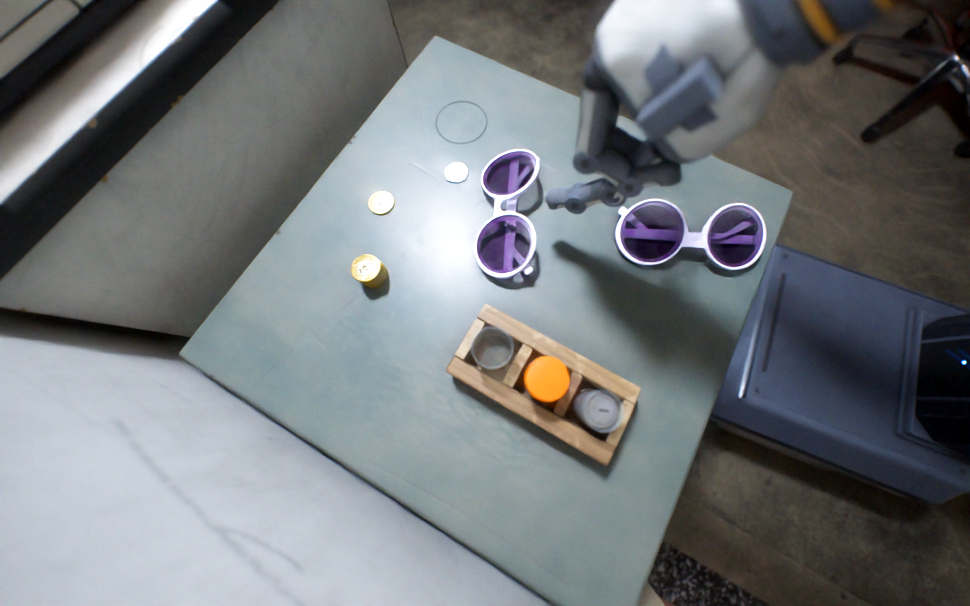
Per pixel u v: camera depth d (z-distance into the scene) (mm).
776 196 331
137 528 147
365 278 287
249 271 312
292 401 282
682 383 285
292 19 291
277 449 267
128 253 268
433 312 302
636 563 251
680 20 129
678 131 160
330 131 384
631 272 311
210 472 203
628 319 300
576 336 296
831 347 690
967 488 626
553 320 300
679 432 275
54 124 210
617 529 257
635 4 136
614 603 245
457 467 269
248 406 309
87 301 259
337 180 337
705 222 324
